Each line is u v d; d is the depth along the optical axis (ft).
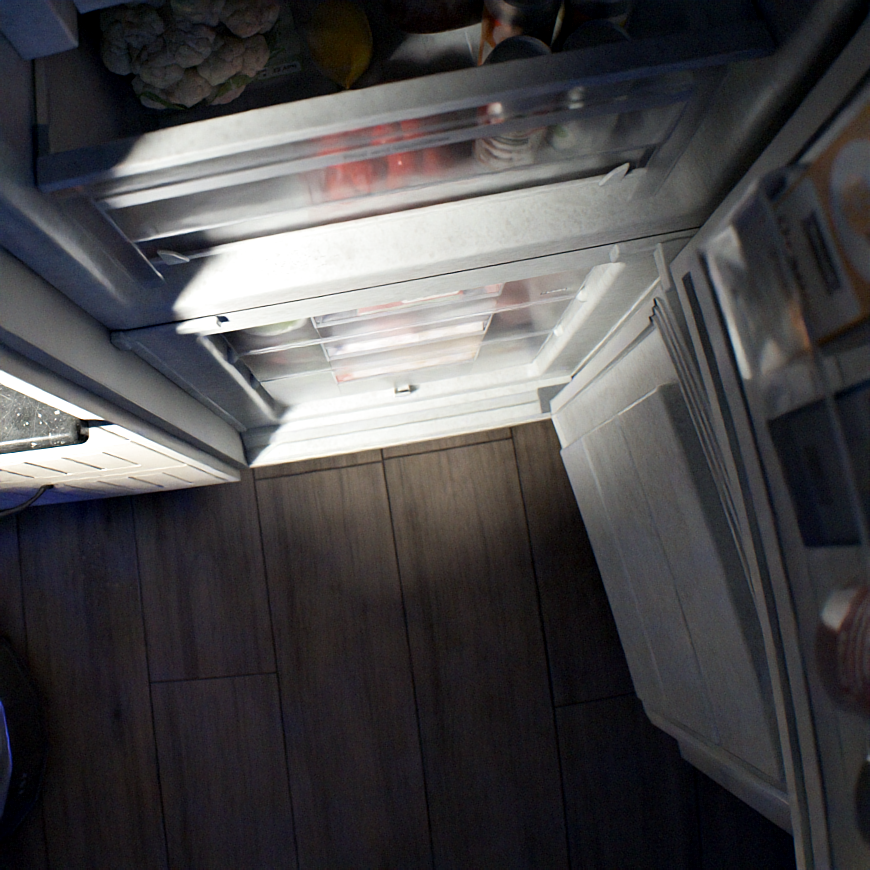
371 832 4.556
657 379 2.610
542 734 4.481
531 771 4.431
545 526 4.831
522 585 4.768
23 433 2.633
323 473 5.268
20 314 1.996
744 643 2.160
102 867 4.863
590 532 3.833
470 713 4.628
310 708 4.872
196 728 5.000
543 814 4.334
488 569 4.848
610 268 2.708
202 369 3.274
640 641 3.347
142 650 5.225
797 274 1.103
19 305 2.000
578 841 4.229
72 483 4.202
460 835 4.421
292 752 4.818
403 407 4.553
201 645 5.146
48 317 2.172
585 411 3.637
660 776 4.215
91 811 4.991
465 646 4.752
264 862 4.650
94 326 2.531
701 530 2.333
